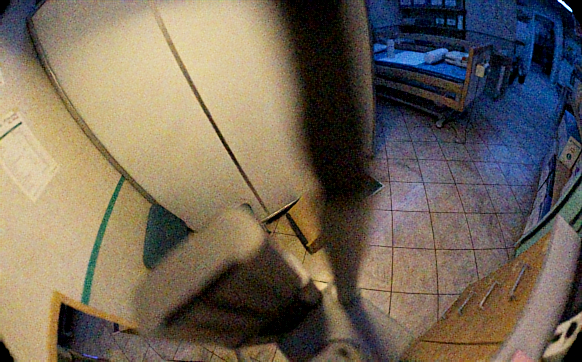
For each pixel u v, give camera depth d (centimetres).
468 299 50.3
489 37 151.4
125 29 46.5
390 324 36.5
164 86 69.0
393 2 239.9
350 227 11.8
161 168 88.8
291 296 31.2
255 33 73.8
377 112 238.8
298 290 31.6
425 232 111.5
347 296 34.2
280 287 26.1
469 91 123.3
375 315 39.6
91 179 54.4
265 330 30.2
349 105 6.3
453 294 76.5
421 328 71.7
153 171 87.2
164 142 82.7
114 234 55.7
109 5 36.2
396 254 109.0
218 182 111.3
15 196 17.1
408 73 168.2
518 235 74.8
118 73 55.0
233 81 83.1
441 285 83.6
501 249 77.1
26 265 14.6
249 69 83.1
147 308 15.2
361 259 18.1
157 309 15.0
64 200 37.0
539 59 245.7
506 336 15.5
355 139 7.5
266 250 19.8
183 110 79.4
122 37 47.7
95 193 54.2
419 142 175.0
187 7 54.1
